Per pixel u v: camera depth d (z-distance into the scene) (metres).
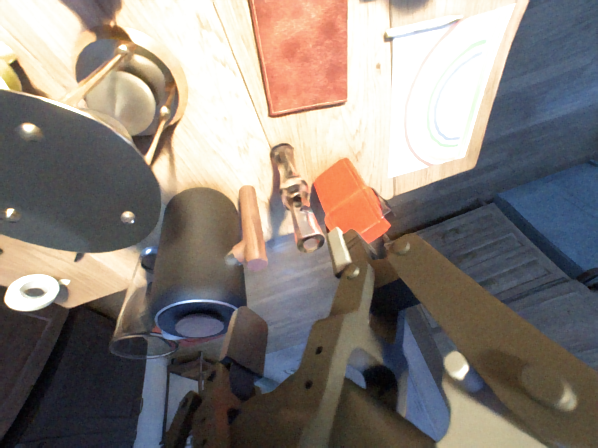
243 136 0.319
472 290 0.052
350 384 0.062
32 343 1.174
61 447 1.215
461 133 0.388
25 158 0.116
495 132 1.396
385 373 0.075
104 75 0.171
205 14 0.221
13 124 0.106
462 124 0.375
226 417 0.080
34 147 0.114
